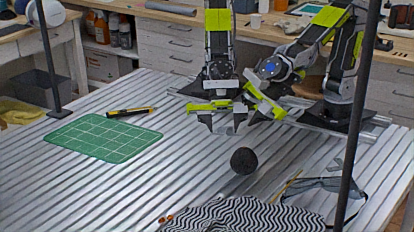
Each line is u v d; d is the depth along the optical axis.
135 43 3.764
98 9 3.635
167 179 1.563
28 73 3.553
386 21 3.027
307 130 1.800
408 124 2.768
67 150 1.704
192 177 1.577
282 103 1.959
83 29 3.906
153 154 1.679
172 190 1.516
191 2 3.312
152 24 3.305
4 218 1.424
